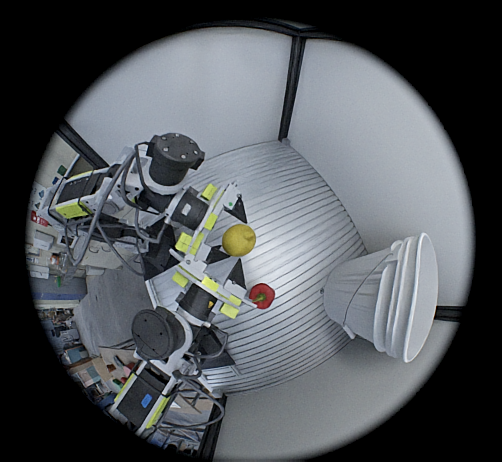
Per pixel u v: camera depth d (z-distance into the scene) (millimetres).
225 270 424
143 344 68
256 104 334
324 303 378
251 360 342
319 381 214
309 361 322
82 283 985
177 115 255
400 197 180
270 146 587
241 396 256
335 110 207
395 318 80
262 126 478
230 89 229
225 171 532
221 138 474
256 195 494
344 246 436
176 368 87
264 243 452
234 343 355
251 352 344
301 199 489
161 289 404
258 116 408
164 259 398
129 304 1122
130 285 1198
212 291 192
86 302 980
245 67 135
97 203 74
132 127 178
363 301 186
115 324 986
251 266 426
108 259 859
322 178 523
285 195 493
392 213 236
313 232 453
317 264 423
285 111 382
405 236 199
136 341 67
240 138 518
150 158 111
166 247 409
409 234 180
